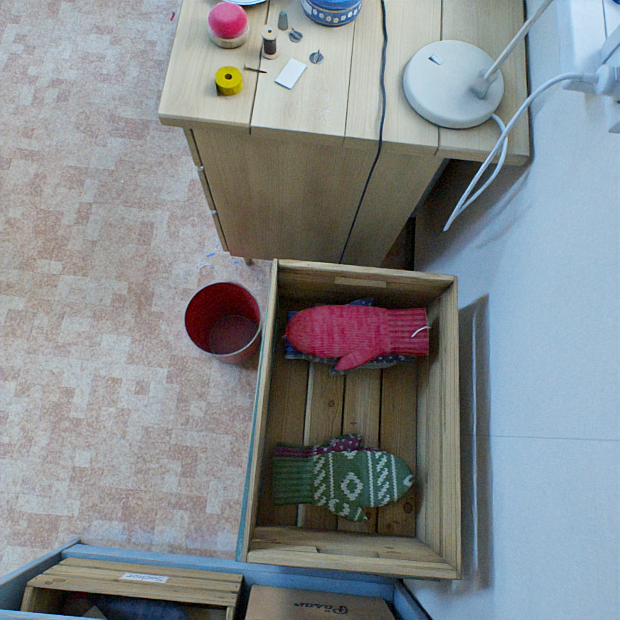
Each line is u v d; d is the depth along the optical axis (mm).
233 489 1226
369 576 1132
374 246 1104
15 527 1177
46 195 1438
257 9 738
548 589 544
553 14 684
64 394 1274
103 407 1269
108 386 1285
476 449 786
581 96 588
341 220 988
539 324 628
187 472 1233
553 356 586
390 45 730
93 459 1231
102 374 1294
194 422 1269
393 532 832
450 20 749
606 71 443
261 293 1381
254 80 699
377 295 860
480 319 829
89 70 1574
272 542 696
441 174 1175
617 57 511
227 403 1287
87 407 1267
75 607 953
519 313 688
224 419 1275
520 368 667
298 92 697
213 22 683
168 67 699
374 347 773
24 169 1459
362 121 688
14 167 1460
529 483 610
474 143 686
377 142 685
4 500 1193
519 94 715
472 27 747
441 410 768
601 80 446
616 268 488
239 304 1250
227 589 961
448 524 683
